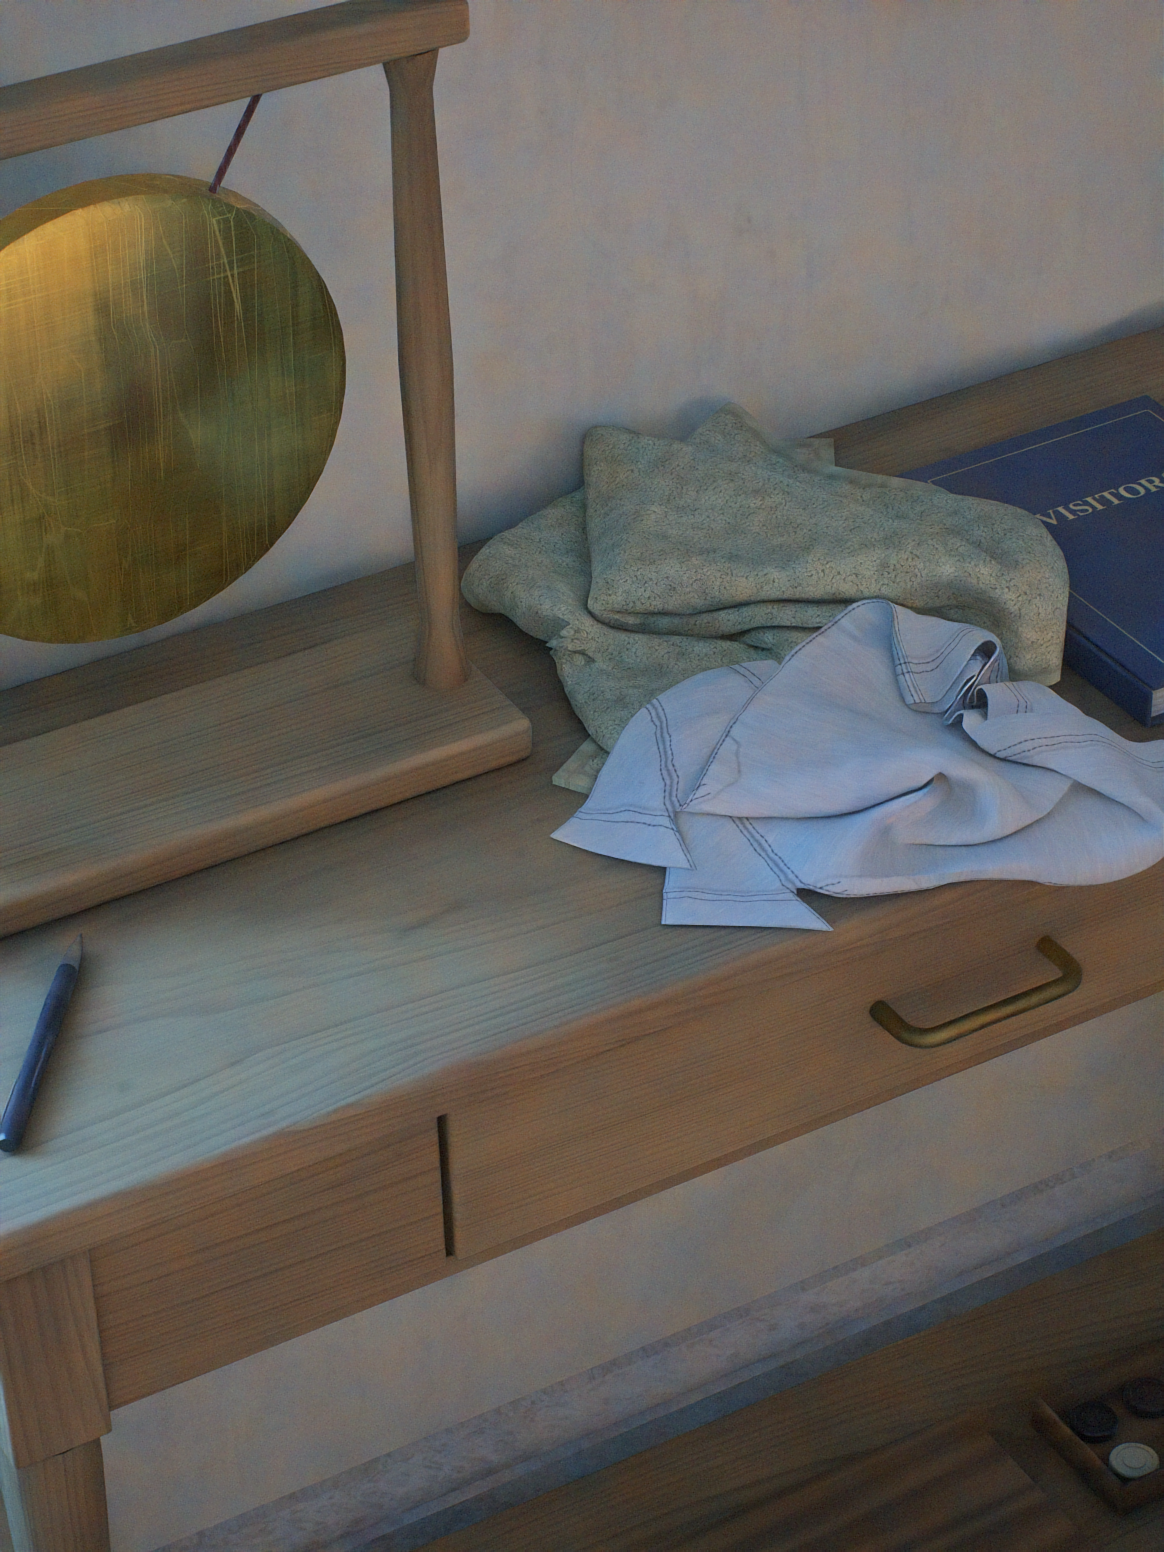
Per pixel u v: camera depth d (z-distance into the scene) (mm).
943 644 1727
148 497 1590
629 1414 2276
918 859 1631
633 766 1664
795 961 1596
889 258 1945
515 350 1853
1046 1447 2202
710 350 1915
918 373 1994
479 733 1685
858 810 1645
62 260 1510
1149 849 1640
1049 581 1727
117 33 1655
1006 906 1681
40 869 1609
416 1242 1601
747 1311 2300
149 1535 2139
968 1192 2358
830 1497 2157
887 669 1715
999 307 2000
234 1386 2114
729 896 1613
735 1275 2285
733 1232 2264
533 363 1862
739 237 1888
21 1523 1575
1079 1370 2254
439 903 1618
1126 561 1790
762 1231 2277
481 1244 1618
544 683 1756
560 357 1869
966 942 1679
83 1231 1468
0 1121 1500
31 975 1584
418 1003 1562
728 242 1886
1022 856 1624
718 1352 2293
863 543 1739
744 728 1656
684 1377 2285
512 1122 1590
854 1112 1711
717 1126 1656
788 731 1656
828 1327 2330
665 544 1769
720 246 1885
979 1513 2143
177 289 1545
